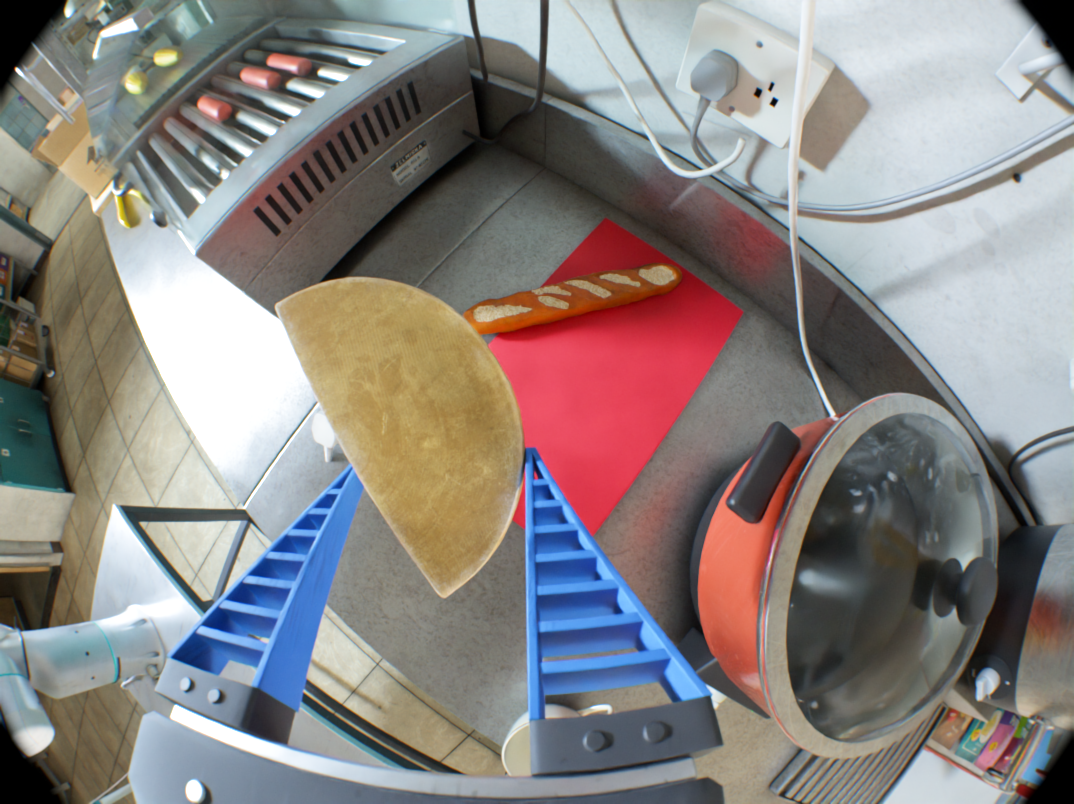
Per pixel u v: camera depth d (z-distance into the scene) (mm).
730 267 408
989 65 75
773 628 175
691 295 422
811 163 256
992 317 202
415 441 138
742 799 285
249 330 423
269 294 360
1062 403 163
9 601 832
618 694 330
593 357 405
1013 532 233
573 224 449
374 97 297
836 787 259
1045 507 228
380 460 135
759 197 305
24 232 1284
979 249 178
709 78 213
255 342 419
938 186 168
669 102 302
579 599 97
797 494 194
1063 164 70
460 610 352
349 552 364
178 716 56
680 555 363
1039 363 175
